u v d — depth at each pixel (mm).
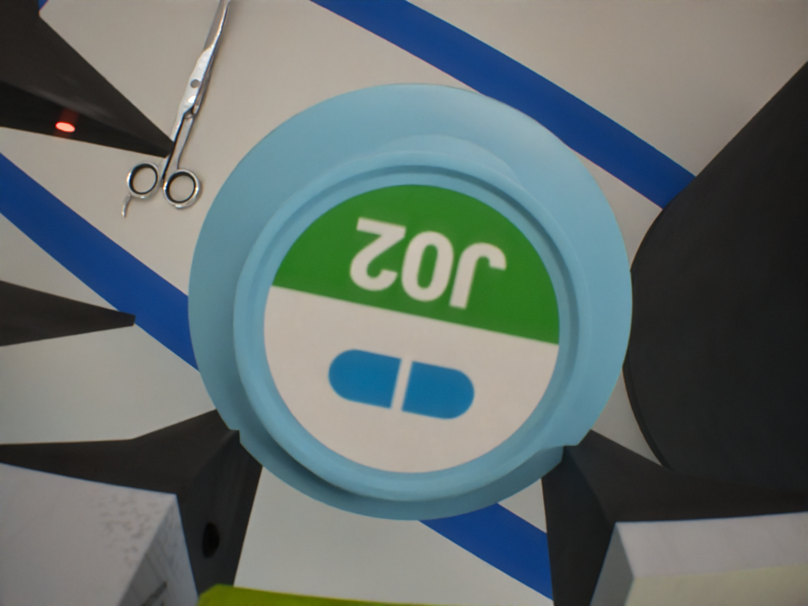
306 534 380
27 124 129
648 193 403
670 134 408
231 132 412
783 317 178
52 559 68
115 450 98
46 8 429
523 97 412
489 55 416
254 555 379
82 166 411
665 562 73
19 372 394
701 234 261
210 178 408
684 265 277
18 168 412
